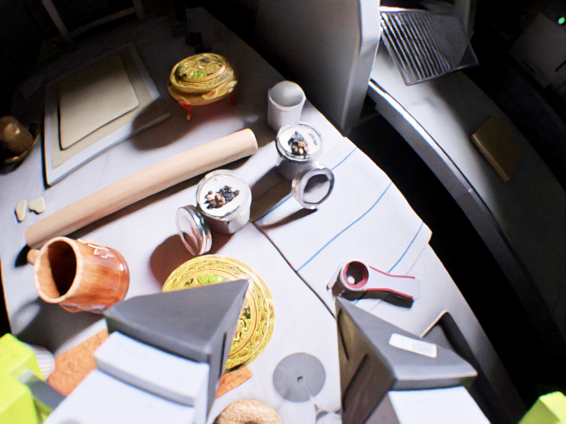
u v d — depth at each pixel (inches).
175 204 14.09
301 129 13.97
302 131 13.92
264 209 14.59
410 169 60.60
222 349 2.25
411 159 62.24
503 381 10.91
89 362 9.21
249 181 15.35
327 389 10.63
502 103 51.84
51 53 23.42
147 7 30.14
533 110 44.20
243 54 21.43
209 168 14.48
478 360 11.64
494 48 46.97
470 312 13.13
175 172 13.36
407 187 57.86
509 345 41.91
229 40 22.52
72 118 15.19
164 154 15.49
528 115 46.18
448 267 42.82
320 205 15.19
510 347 41.67
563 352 11.00
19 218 11.63
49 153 13.86
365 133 27.72
